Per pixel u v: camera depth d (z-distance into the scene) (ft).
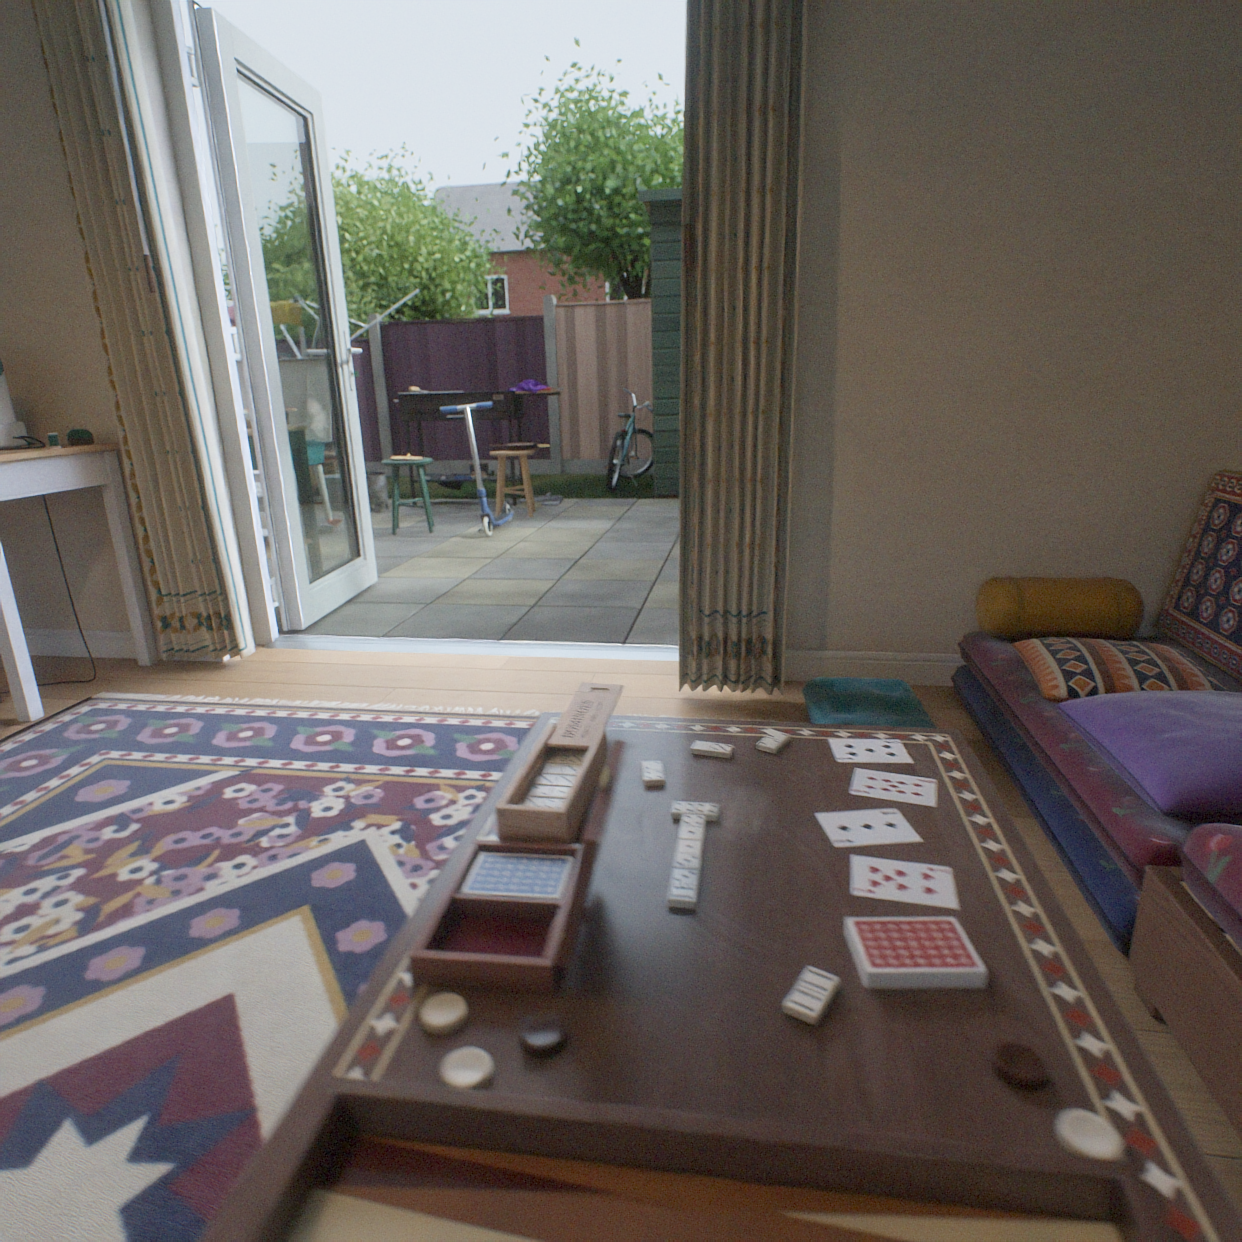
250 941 4.386
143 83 7.279
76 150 7.435
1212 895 3.291
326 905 4.674
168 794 6.017
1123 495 7.085
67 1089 3.478
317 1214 1.451
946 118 6.492
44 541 9.026
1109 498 7.111
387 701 7.767
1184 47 6.114
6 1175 3.103
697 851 2.520
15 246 8.081
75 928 4.531
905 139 6.579
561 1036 1.821
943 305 6.884
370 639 9.575
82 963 4.252
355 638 9.628
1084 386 6.888
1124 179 6.416
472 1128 1.559
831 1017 1.889
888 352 7.060
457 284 38.256
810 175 6.764
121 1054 3.656
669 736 3.401
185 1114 3.345
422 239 38.511
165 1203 2.980
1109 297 6.668
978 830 2.642
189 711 7.575
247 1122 3.301
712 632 7.521
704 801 2.870
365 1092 1.580
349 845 5.282
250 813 5.713
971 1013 1.889
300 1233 1.419
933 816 2.733
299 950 4.307
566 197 27.010
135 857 5.210
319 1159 1.516
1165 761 4.122
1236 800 3.879
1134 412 6.883
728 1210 1.439
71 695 8.138
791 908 2.280
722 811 2.800
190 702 7.832
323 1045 3.679
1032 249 6.658
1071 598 6.724
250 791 6.031
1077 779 4.771
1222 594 6.119
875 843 2.580
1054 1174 1.392
